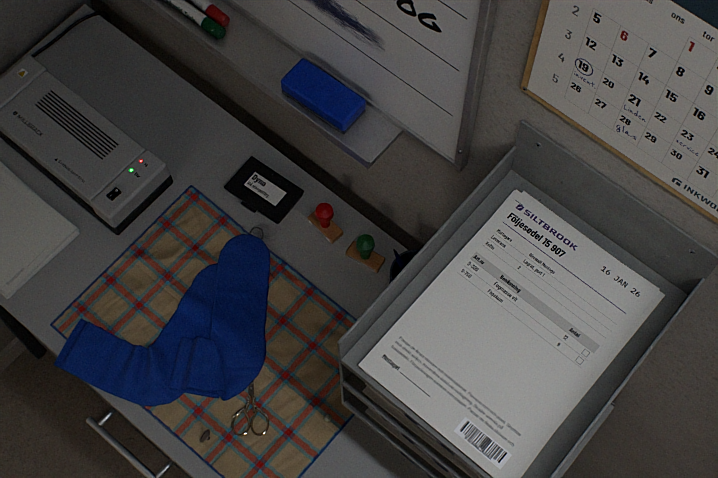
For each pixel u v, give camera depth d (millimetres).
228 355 1596
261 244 1673
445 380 1175
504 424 1154
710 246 1128
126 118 1781
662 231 1164
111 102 1794
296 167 1741
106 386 1578
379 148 1390
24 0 1797
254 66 1445
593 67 1020
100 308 1633
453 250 1250
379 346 1192
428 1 1131
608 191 1180
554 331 1200
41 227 1686
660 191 1116
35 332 1618
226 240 1682
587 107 1077
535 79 1104
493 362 1184
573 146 1169
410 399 1166
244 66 1445
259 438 1547
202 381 1566
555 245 1245
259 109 1754
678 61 928
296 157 1801
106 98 1798
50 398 2498
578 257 1239
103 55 1835
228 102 1832
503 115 1223
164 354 1598
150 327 1620
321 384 1582
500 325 1203
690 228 1129
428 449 1240
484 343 1193
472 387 1171
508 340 1195
